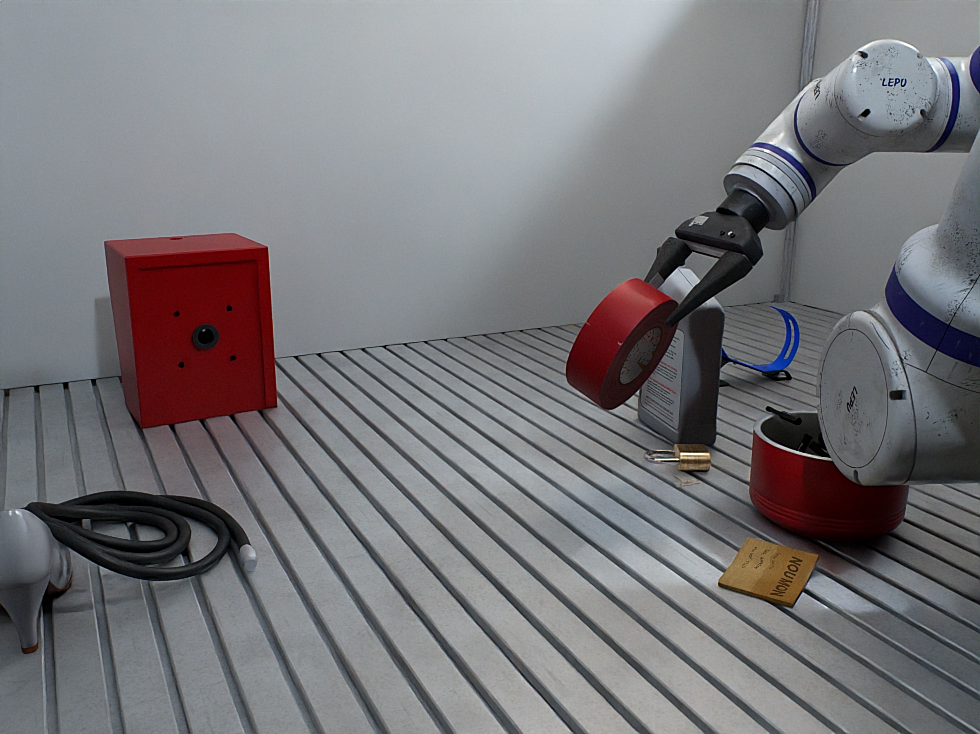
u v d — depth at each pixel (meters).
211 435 1.306
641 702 0.704
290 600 0.849
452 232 1.781
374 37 1.620
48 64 1.403
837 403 0.835
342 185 1.659
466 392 1.482
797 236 2.171
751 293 2.176
